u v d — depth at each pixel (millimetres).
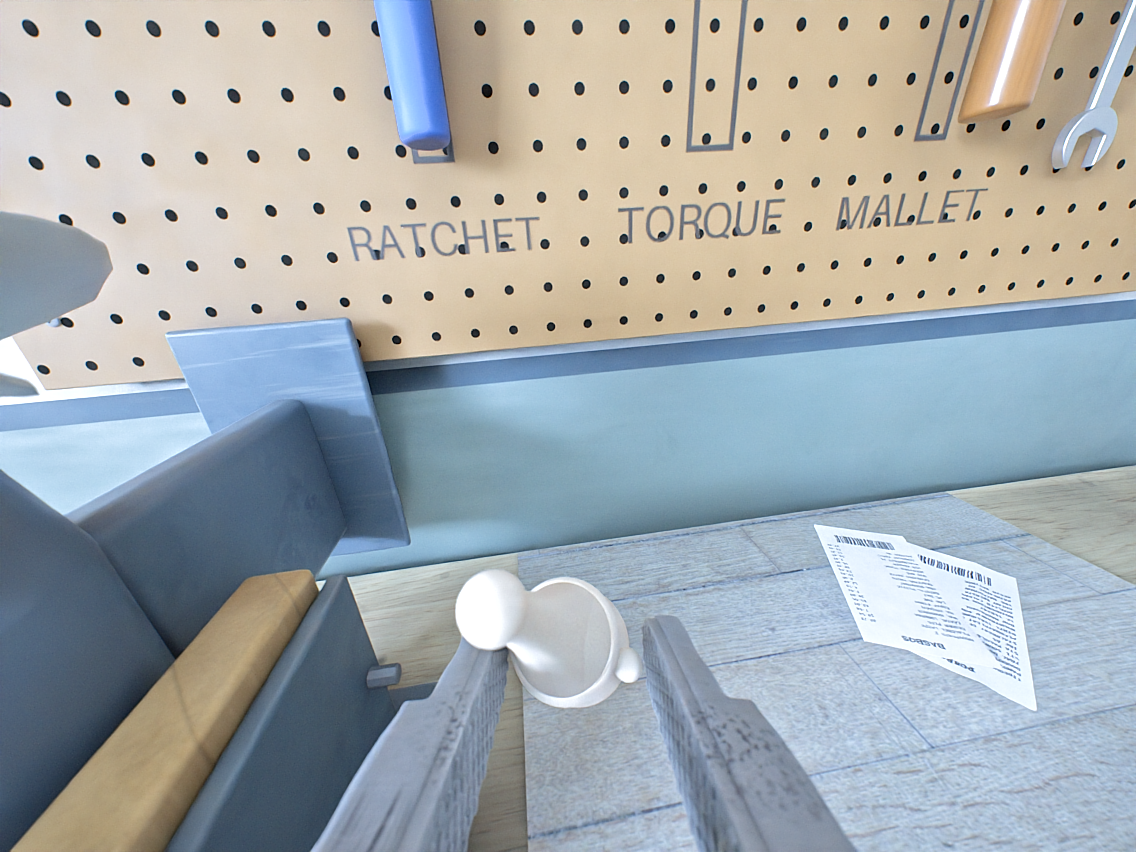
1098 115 226
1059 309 322
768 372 308
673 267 245
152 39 176
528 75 198
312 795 115
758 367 305
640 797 167
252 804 92
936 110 231
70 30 172
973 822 154
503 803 171
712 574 282
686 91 210
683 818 160
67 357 219
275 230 209
